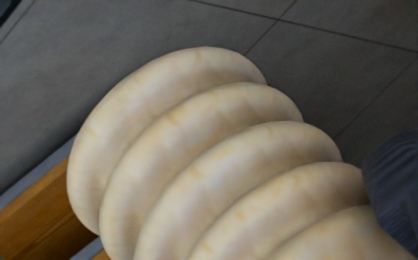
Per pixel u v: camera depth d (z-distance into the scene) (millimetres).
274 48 2451
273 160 96
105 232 101
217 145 95
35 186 2277
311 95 2713
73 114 2248
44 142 2273
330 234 88
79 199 105
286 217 91
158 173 98
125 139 101
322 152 100
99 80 2202
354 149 3097
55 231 2434
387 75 2843
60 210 2373
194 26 2226
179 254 96
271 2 2301
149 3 2090
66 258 2560
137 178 98
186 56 102
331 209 93
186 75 102
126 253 103
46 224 2389
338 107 2841
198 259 91
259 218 91
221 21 2261
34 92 2121
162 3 2111
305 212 92
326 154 100
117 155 101
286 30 2418
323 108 2801
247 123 100
